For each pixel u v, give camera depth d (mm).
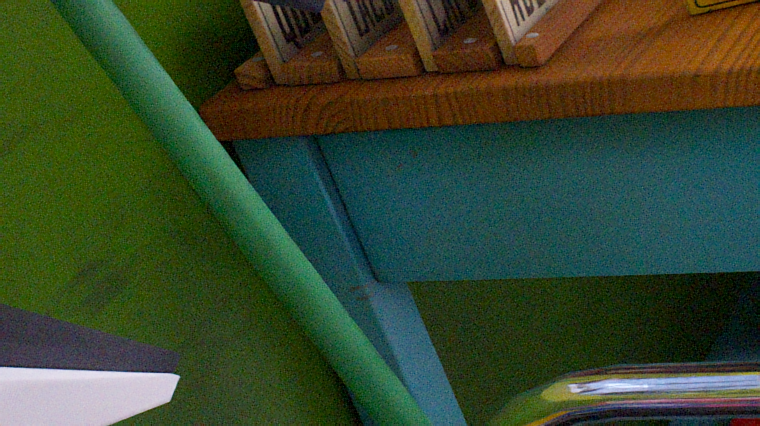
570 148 1005
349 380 907
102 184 976
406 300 1144
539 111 970
